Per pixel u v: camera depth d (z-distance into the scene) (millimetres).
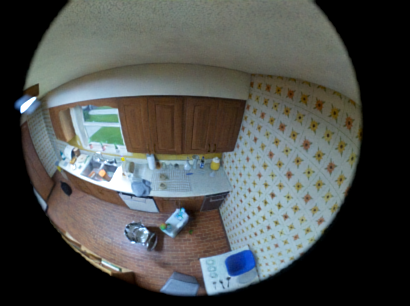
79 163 1235
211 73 971
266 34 155
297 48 135
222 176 1576
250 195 913
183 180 1484
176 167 1728
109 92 901
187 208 1509
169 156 1713
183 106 1105
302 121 449
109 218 1099
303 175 372
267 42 195
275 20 88
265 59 360
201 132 1230
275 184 618
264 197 698
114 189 1111
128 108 1020
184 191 1301
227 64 748
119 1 61
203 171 1679
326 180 164
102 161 1492
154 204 1347
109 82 861
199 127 1202
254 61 459
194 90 1021
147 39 281
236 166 1323
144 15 131
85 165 1266
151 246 805
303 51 128
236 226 967
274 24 102
